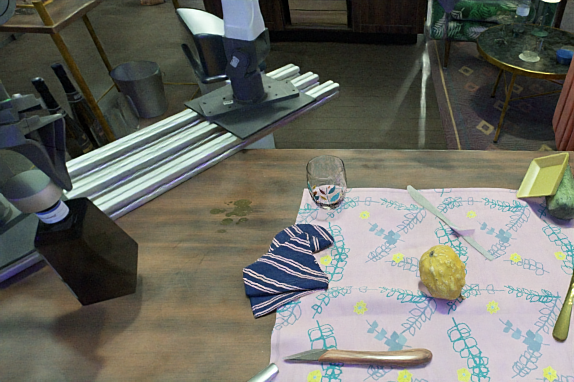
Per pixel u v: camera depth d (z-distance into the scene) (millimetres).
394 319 559
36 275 587
